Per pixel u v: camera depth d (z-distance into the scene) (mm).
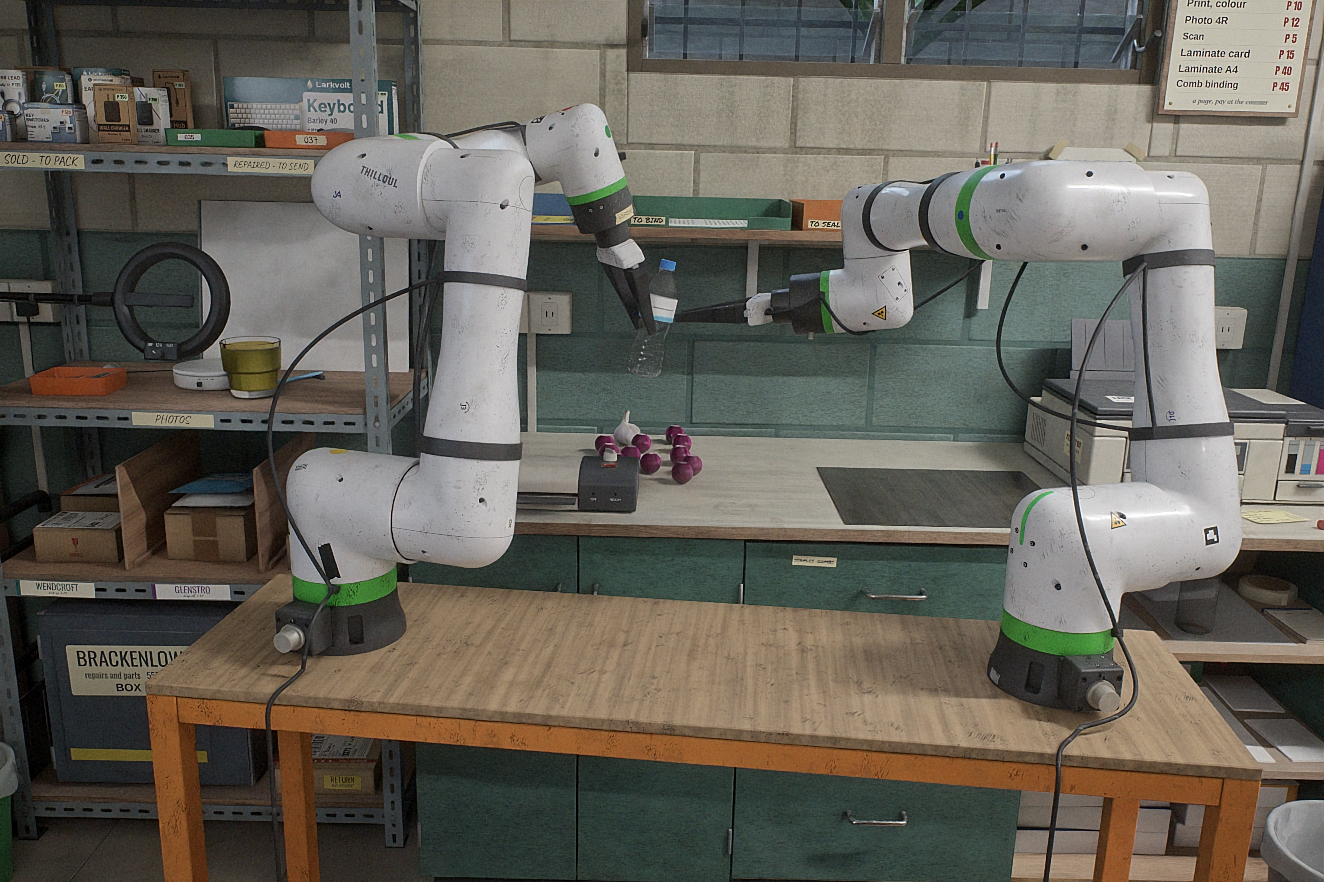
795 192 2324
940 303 2381
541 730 1287
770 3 3778
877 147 2300
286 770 1722
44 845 2220
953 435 2455
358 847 2236
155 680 1336
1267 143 2296
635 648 1454
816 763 1258
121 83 2020
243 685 1329
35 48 2223
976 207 1383
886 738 1241
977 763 1235
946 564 1877
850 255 1745
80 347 2395
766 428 2453
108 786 2253
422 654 1422
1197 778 1210
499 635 1484
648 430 2453
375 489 1355
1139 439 1388
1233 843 1222
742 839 2011
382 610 1441
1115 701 1257
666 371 2421
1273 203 2326
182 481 2356
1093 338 1284
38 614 2153
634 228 2086
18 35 2252
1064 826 2117
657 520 1866
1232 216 2334
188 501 2178
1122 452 1997
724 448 2342
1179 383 1358
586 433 2442
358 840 2259
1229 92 2248
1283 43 2225
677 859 2022
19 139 2030
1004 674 1359
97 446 2451
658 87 2272
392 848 2236
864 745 1243
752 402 2436
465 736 1301
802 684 1364
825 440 2429
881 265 1722
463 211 1322
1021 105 2278
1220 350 2406
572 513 1892
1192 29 2219
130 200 2334
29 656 2300
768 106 2280
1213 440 1345
